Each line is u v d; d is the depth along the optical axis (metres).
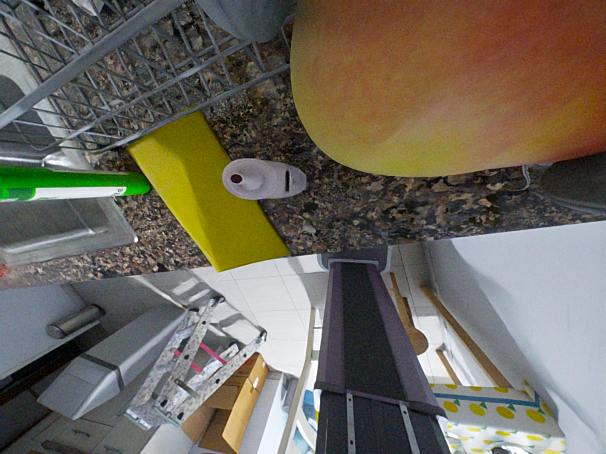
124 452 1.145
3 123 0.155
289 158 0.223
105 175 0.229
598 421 0.383
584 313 0.343
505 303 0.548
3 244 0.466
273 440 1.441
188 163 0.251
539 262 0.399
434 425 0.308
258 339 1.592
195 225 0.284
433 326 1.257
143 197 0.297
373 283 0.738
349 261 0.952
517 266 0.461
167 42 0.210
